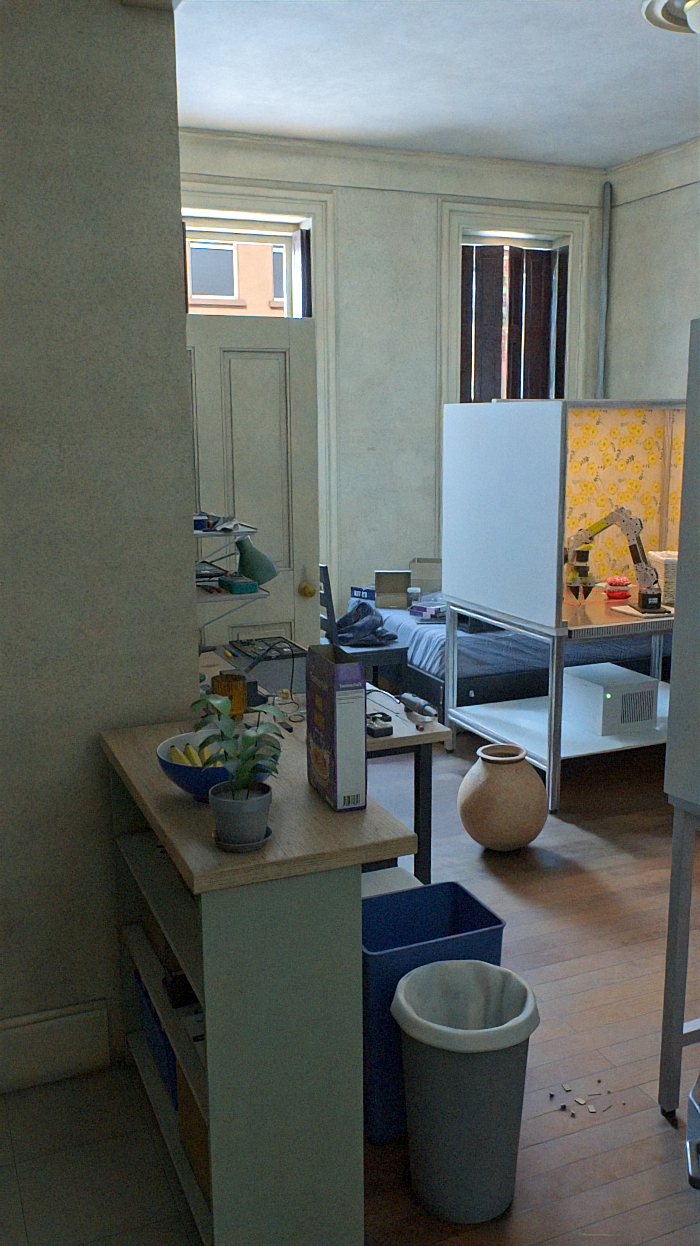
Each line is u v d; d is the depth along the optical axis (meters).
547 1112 2.560
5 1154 2.428
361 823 1.979
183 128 5.737
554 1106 2.582
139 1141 2.468
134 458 2.512
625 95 5.224
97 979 2.712
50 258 2.361
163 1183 2.332
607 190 6.913
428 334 6.689
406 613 6.024
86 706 2.574
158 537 2.569
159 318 2.477
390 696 3.351
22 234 2.329
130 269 2.432
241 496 4.166
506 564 4.581
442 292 6.647
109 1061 2.746
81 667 2.552
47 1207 2.264
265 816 1.863
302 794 2.133
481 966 2.345
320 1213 2.028
